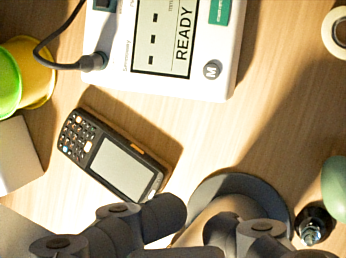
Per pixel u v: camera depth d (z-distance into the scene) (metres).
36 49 0.494
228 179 0.567
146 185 0.599
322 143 0.513
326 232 0.523
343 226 0.526
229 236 0.175
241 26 0.497
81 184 0.676
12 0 0.643
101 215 0.165
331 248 0.540
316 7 0.474
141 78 0.509
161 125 0.597
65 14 0.613
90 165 0.627
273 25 0.502
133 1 0.481
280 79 0.515
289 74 0.509
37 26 0.637
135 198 0.612
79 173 0.673
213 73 0.497
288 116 0.523
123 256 0.158
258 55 0.519
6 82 0.568
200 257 0.066
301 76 0.504
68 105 0.650
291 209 0.550
